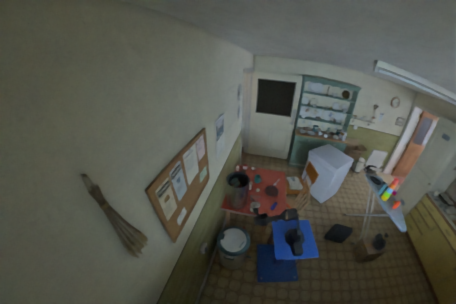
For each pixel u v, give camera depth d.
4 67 0.080
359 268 1.441
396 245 1.541
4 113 0.097
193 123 0.831
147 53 0.403
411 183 1.786
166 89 0.547
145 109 0.461
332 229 1.773
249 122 3.553
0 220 0.090
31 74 0.126
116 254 0.370
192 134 0.841
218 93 1.146
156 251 0.596
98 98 0.287
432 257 0.939
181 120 0.703
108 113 0.326
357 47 0.651
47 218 0.180
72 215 0.242
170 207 0.687
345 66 2.169
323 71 2.595
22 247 0.117
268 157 3.849
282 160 3.740
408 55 0.400
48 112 0.177
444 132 1.136
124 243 0.410
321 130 3.182
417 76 0.681
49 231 0.180
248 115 3.467
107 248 0.338
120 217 0.368
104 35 0.245
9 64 0.086
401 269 1.198
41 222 0.166
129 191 0.436
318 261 1.664
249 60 2.337
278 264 1.648
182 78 0.637
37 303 0.107
